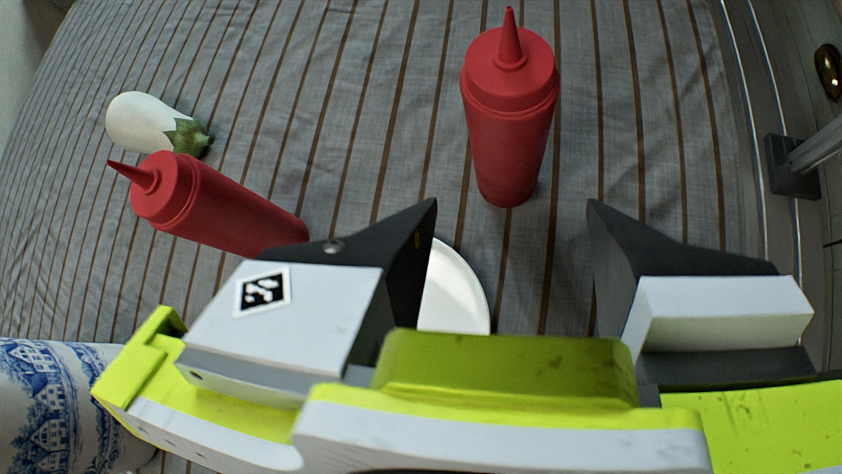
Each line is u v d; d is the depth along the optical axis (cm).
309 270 8.8
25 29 97.6
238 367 6.8
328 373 6.4
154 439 7.8
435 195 35.1
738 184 28.5
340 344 6.9
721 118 30.2
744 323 5.7
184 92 47.4
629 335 7.4
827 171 37.7
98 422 27.4
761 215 27.6
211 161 42.7
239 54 46.5
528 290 31.1
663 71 32.8
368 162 37.6
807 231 25.6
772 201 27.3
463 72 19.7
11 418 19.5
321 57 42.7
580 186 32.2
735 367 5.8
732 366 5.8
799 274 25.1
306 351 6.8
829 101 36.9
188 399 7.3
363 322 7.4
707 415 5.3
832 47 34.2
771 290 5.9
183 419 6.9
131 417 7.2
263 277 8.8
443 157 35.9
